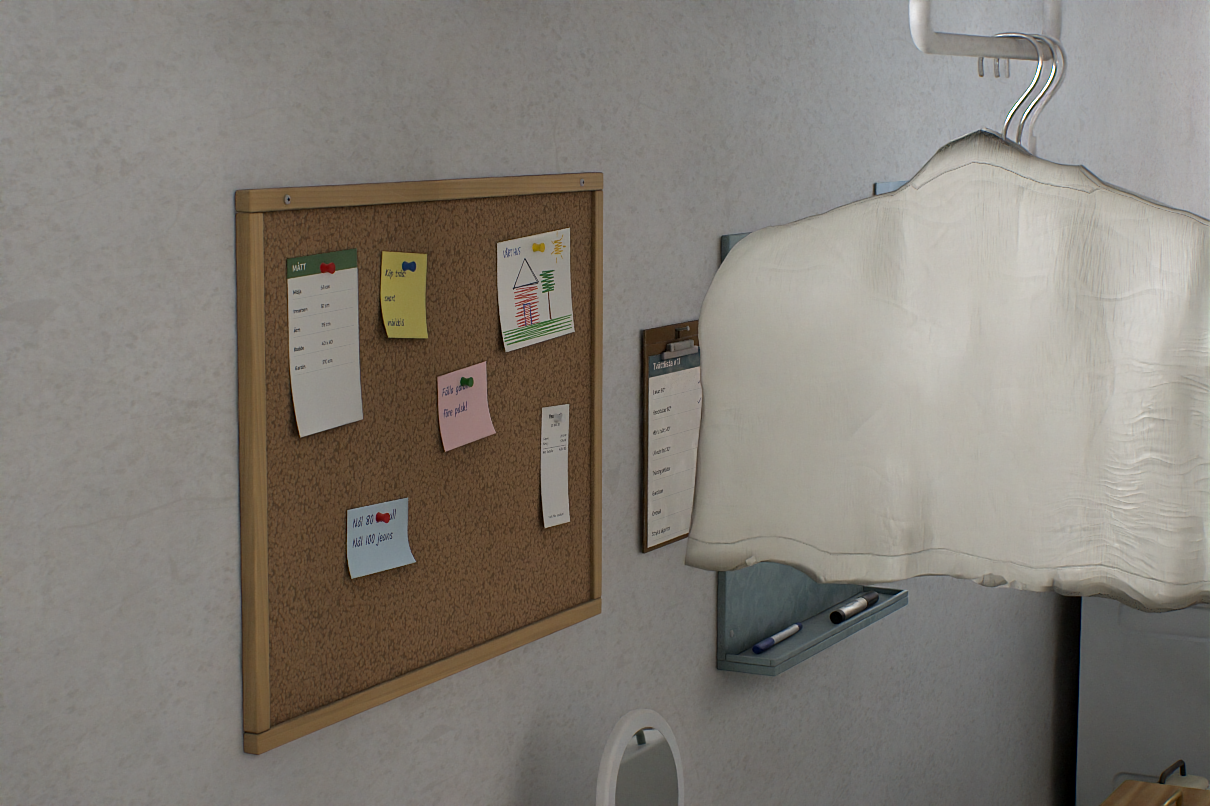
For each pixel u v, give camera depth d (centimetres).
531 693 239.2
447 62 217.1
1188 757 400.5
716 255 273.2
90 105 172.6
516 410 230.3
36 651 170.9
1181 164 471.5
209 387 187.6
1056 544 182.3
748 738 290.6
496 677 232.5
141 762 182.7
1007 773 389.9
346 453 203.7
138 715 182.0
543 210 232.7
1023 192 182.0
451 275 217.7
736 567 194.5
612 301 250.1
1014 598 387.4
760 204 283.8
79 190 172.0
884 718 334.5
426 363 214.7
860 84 311.0
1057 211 180.0
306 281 196.5
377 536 208.8
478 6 221.4
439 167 216.9
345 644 205.4
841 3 303.2
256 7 190.1
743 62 276.7
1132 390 178.1
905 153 328.0
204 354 186.7
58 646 173.1
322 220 198.2
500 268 225.6
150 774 183.8
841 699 318.6
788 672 301.0
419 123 213.3
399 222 209.1
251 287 189.0
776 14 284.6
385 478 209.6
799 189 294.4
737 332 192.3
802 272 190.4
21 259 166.9
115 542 178.2
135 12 176.5
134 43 176.6
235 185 189.0
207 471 188.0
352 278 202.7
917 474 186.4
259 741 193.8
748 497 193.7
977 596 369.6
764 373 191.8
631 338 254.7
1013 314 182.0
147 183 179.0
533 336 231.4
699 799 278.4
